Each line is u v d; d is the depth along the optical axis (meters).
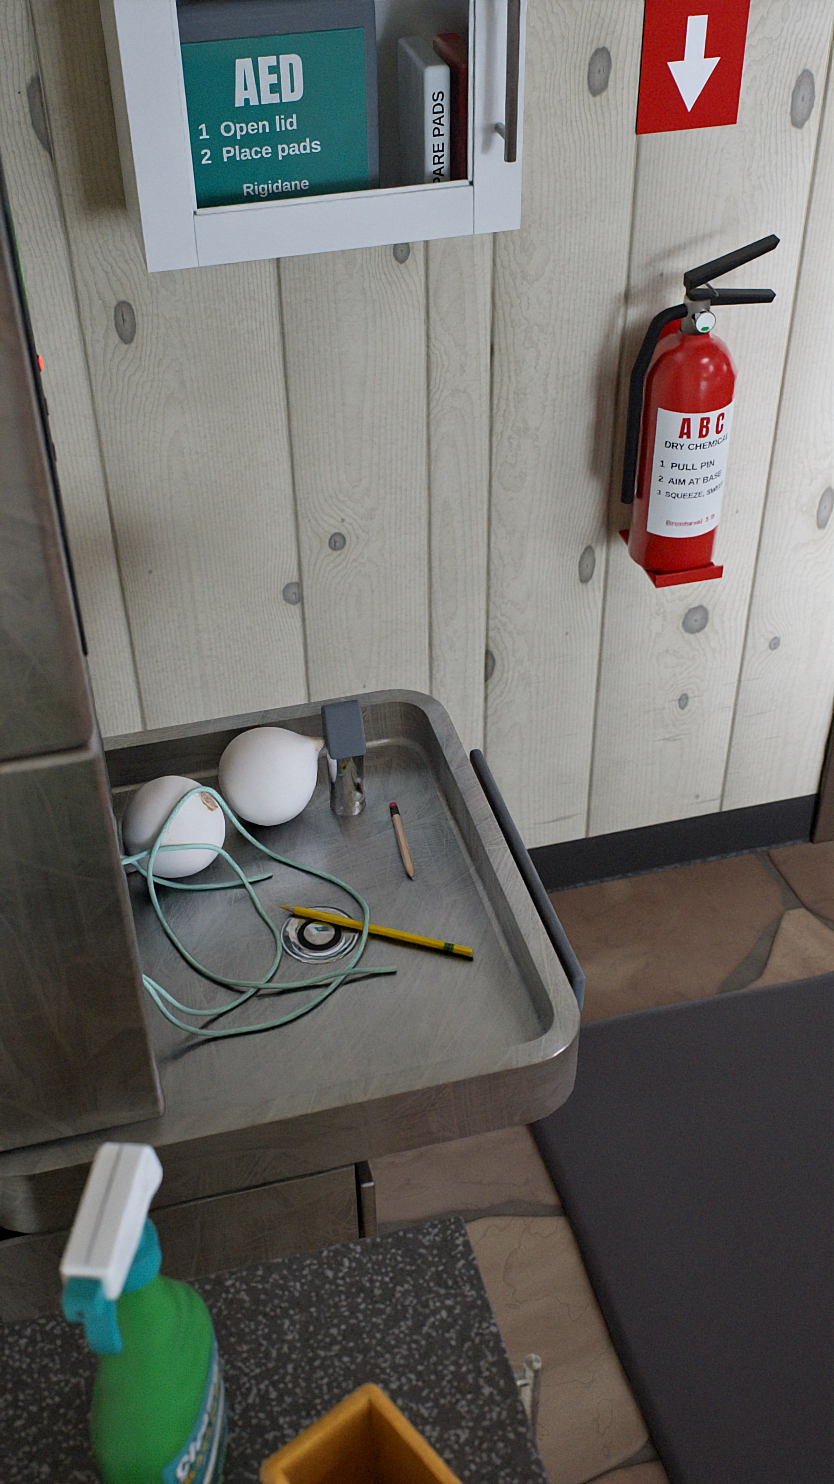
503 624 2.144
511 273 1.827
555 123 1.731
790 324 1.970
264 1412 0.923
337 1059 1.235
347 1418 0.818
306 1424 0.917
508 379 1.912
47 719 0.891
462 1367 0.943
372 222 1.563
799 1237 2.004
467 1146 2.126
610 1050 2.235
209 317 1.768
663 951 2.393
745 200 1.846
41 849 0.949
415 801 1.467
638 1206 2.039
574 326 1.891
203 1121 1.133
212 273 1.737
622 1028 2.265
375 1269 0.994
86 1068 1.079
